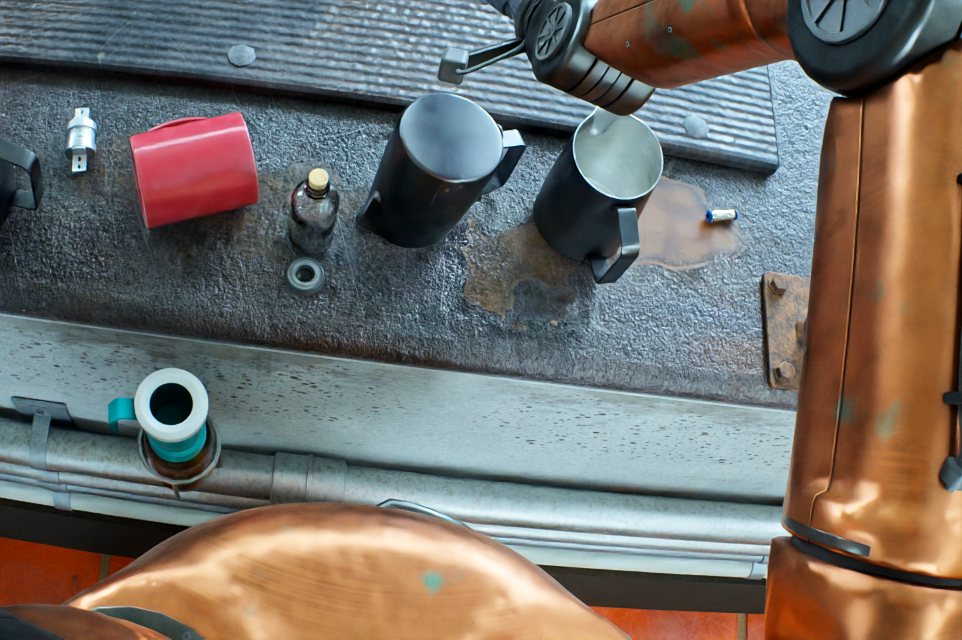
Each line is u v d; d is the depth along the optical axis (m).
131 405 0.889
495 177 0.981
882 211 0.386
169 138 0.854
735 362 0.973
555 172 0.923
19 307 0.865
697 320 0.982
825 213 0.417
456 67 0.728
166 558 0.532
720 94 1.069
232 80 0.961
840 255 0.404
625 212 0.884
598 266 0.954
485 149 0.873
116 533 1.351
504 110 1.005
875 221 0.389
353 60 0.993
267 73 0.969
